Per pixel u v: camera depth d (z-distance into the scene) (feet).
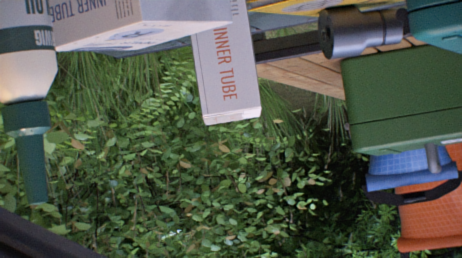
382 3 3.988
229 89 3.447
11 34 2.260
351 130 6.260
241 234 18.524
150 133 17.521
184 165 17.816
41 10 2.292
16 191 16.581
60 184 16.960
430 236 9.233
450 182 8.486
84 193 19.304
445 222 9.061
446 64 6.162
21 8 2.268
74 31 2.970
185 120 18.418
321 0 3.747
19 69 2.260
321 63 6.350
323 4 3.828
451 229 9.080
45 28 2.294
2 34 2.261
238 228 18.430
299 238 29.294
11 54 2.260
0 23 2.262
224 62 3.451
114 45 3.099
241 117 3.632
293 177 18.590
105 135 17.015
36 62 2.271
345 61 6.258
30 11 2.275
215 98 3.446
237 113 3.470
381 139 6.211
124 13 2.864
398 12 3.238
